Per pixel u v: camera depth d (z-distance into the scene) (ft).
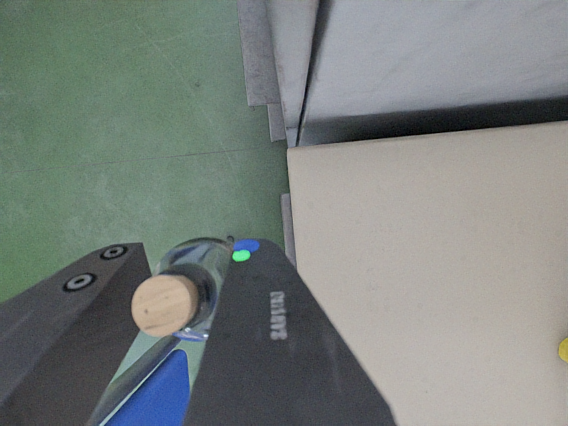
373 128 1.019
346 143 0.705
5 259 3.326
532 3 0.251
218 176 3.141
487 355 0.772
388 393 0.794
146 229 3.242
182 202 3.190
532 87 0.591
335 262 0.744
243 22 0.859
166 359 1.218
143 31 2.949
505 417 0.796
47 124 3.101
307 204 0.725
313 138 1.159
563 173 0.701
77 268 0.279
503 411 0.794
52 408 0.193
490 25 0.286
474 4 0.243
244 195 3.165
